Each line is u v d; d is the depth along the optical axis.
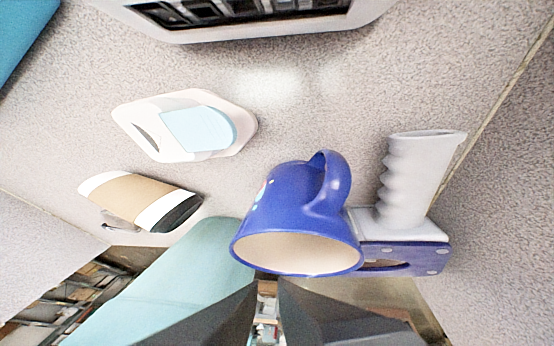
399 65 0.099
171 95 0.113
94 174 0.195
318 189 0.102
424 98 0.109
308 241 0.129
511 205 0.105
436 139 0.093
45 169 0.197
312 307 0.052
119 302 0.124
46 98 0.134
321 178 0.120
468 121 0.117
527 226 0.098
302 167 0.131
